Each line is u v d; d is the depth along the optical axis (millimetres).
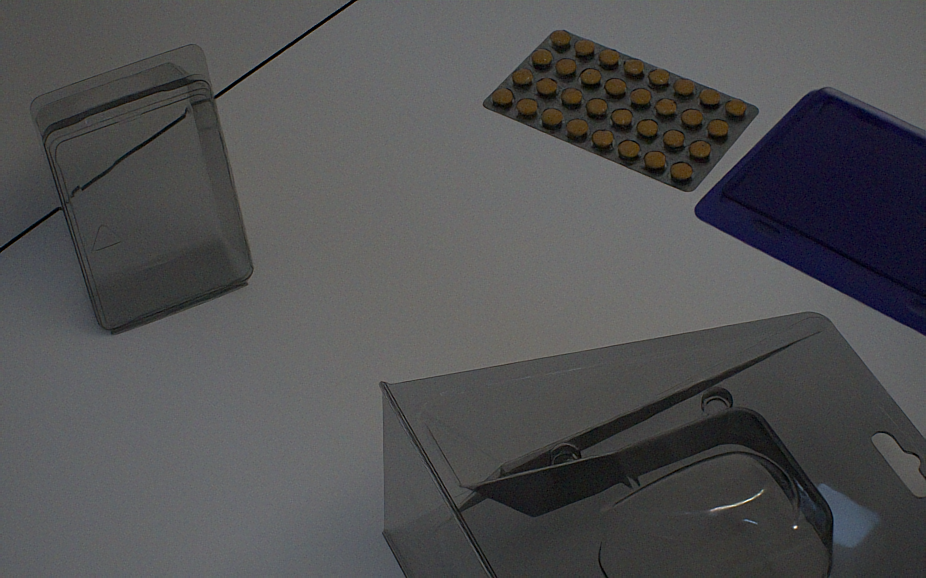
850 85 815
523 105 808
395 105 819
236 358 722
